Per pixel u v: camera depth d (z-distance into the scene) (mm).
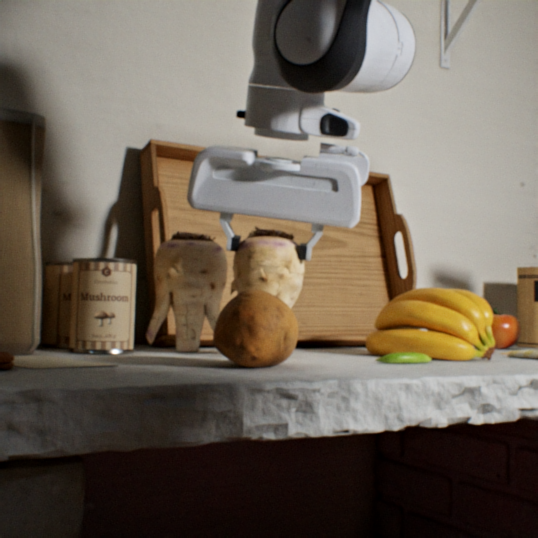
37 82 1052
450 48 1442
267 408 584
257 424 574
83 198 1079
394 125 1383
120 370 647
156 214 1070
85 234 1078
